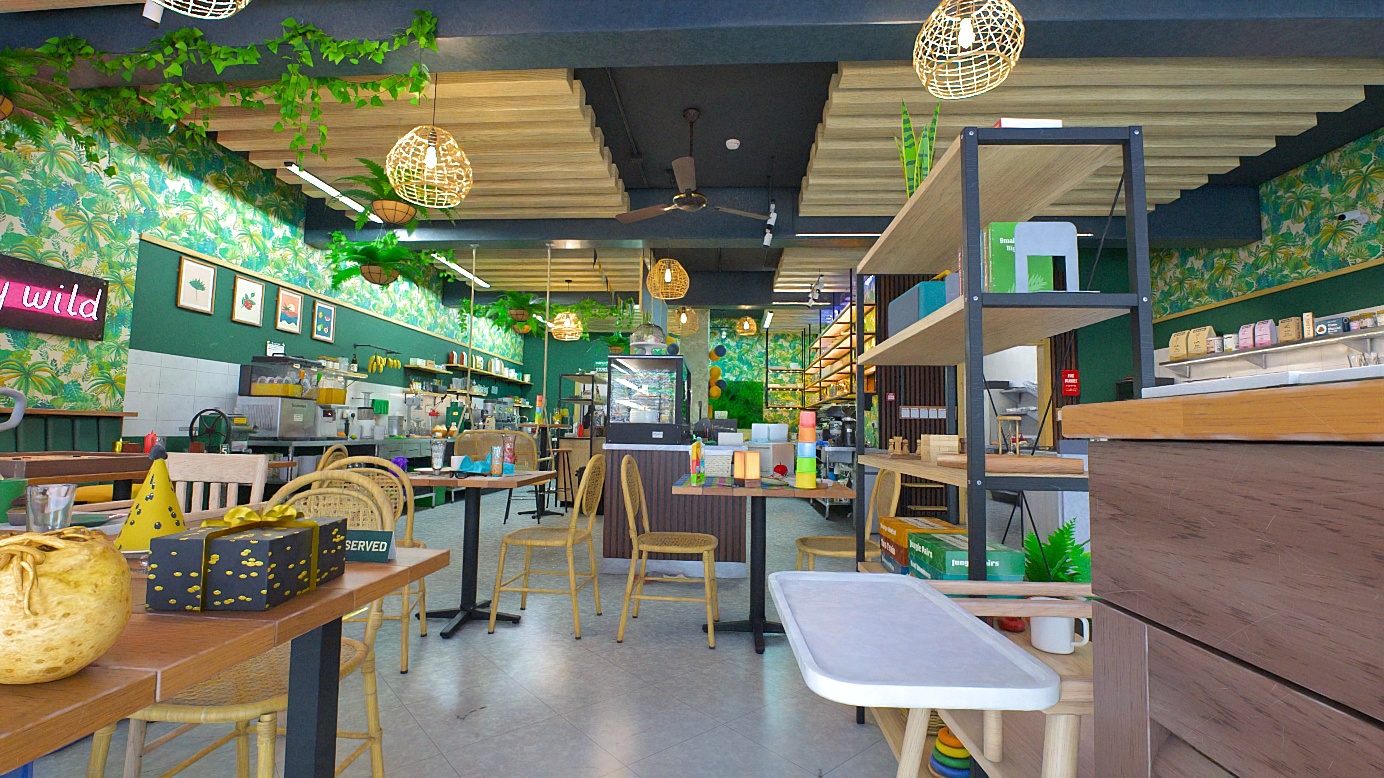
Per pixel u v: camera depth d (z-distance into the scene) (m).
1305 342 4.428
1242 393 0.346
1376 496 0.282
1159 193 4.682
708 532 4.018
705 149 4.756
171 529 1.033
